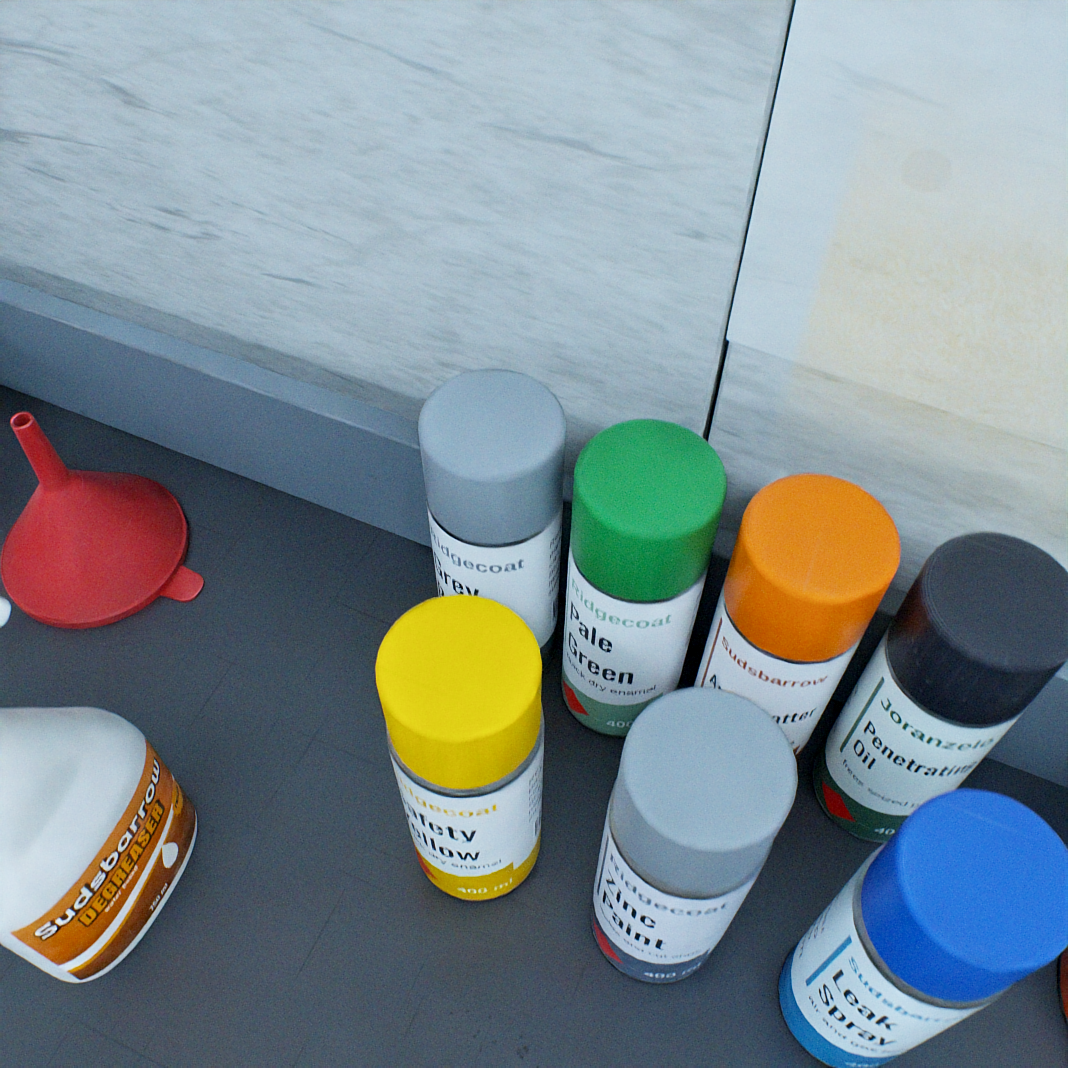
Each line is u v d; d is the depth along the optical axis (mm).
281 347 649
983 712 435
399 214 520
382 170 502
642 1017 519
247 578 661
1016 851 363
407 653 405
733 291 475
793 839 569
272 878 556
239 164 539
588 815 577
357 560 669
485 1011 520
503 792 435
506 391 482
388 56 450
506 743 402
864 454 515
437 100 458
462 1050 510
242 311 637
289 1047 510
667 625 501
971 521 520
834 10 359
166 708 611
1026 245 396
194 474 707
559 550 543
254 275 605
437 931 541
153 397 673
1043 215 384
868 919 390
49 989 524
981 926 348
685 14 382
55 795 433
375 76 461
